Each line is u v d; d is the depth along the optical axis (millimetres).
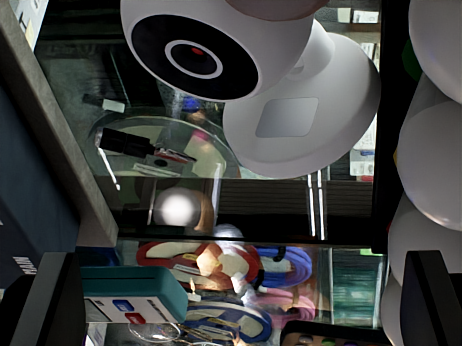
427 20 246
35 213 486
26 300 160
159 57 333
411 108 329
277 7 265
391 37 351
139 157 502
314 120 371
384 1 342
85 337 832
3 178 440
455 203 306
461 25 235
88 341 839
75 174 518
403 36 347
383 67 370
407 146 317
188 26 306
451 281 163
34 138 486
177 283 685
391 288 458
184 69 334
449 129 303
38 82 449
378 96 372
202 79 336
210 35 307
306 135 368
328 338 737
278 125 381
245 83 328
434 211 315
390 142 419
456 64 242
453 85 249
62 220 532
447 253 367
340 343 746
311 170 369
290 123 377
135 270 669
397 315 447
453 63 243
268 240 613
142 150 498
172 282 674
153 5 306
